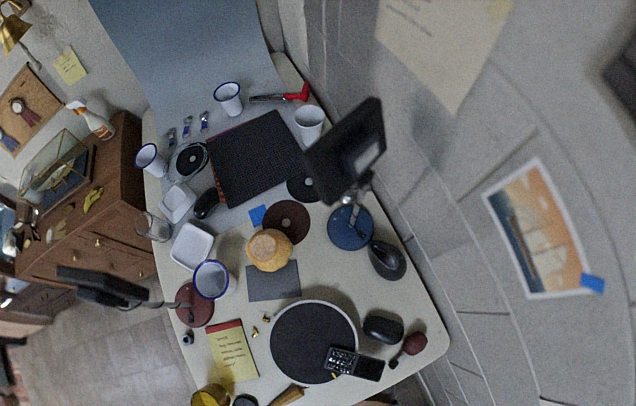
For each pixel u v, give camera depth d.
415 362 0.492
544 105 0.154
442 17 0.207
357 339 0.481
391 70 0.356
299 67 0.830
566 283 0.180
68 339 1.041
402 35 0.283
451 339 0.541
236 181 0.654
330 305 0.509
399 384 1.072
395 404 0.731
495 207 0.268
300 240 0.602
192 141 0.716
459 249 0.388
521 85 0.168
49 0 0.207
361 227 0.595
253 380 0.479
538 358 0.240
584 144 0.128
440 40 0.230
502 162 0.237
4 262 0.434
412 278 0.567
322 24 0.490
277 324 0.493
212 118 0.748
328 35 0.493
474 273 0.365
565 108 0.134
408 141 0.411
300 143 0.703
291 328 0.490
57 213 0.576
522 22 0.130
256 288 0.558
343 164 0.308
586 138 0.124
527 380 0.267
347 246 0.581
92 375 0.971
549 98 0.146
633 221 0.093
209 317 0.521
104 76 0.578
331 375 0.452
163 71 0.693
